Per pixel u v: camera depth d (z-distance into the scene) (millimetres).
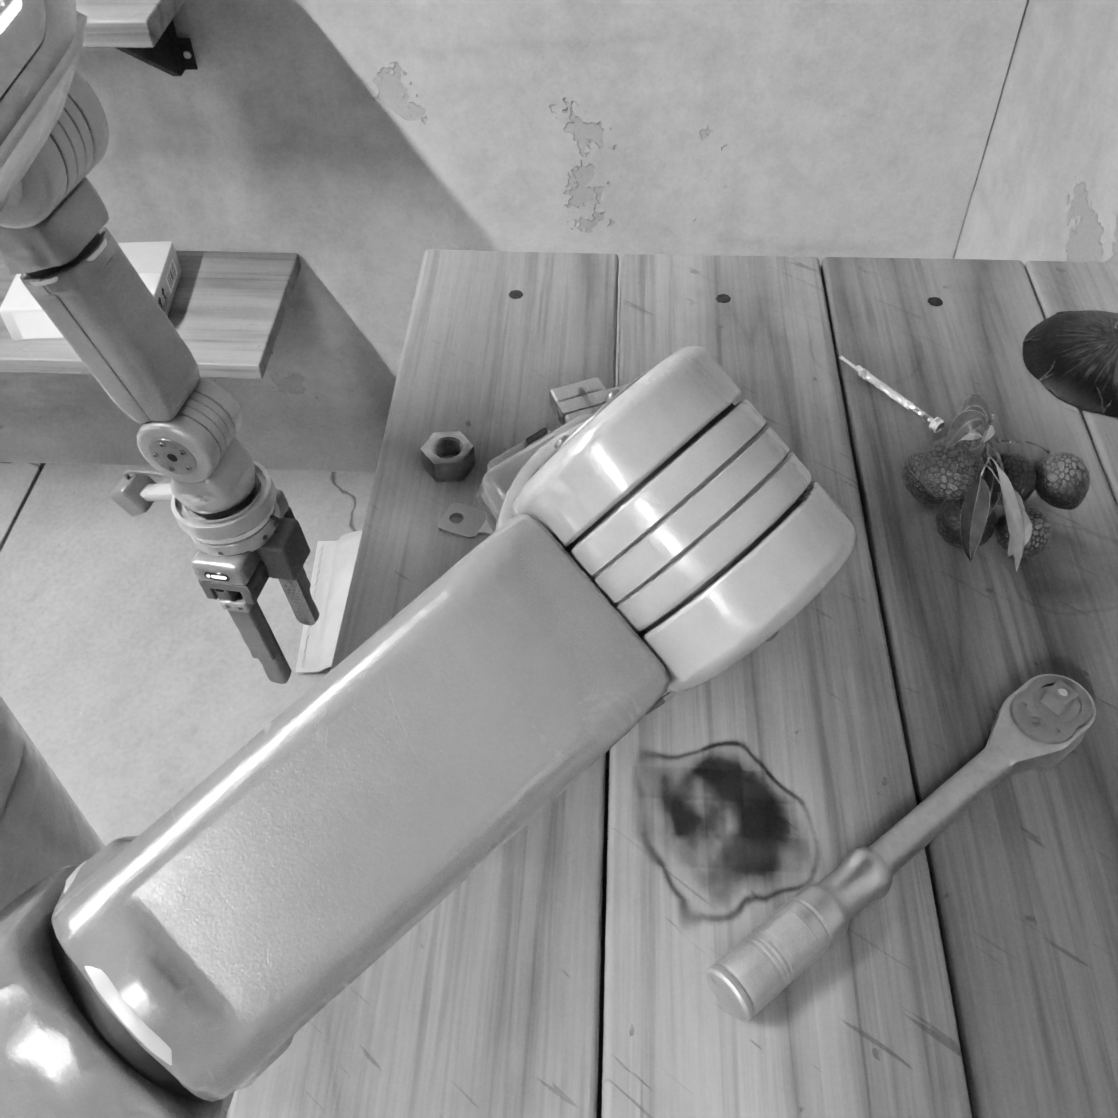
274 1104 468
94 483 1937
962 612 638
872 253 1574
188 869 190
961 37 1341
